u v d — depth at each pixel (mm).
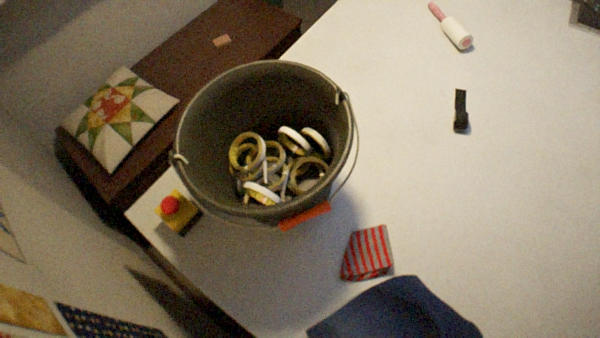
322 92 696
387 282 565
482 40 1081
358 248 629
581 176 722
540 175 738
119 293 534
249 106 759
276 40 1550
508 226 657
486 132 839
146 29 1493
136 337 411
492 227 660
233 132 751
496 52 1041
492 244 632
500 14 1169
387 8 1210
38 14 1054
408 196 728
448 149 811
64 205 809
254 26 1620
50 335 247
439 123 868
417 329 515
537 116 862
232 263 618
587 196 683
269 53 1548
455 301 553
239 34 1583
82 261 521
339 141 612
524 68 987
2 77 980
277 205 508
